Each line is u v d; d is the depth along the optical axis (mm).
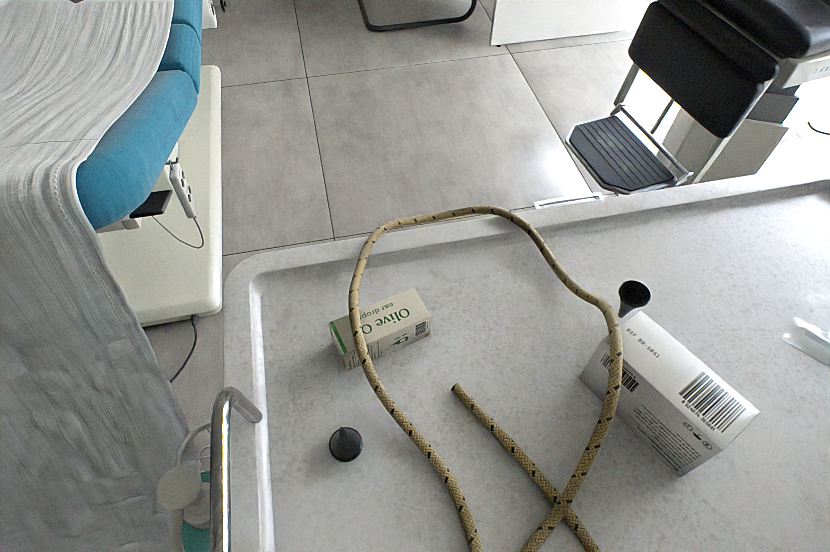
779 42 1206
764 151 1666
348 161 1966
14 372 828
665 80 1476
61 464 964
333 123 2097
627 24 2480
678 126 1781
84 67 1179
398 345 412
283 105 2163
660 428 350
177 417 966
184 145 1905
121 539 1065
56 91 1053
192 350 1482
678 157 1758
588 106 2174
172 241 1639
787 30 1186
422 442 366
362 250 449
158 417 948
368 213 1812
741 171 1743
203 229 1669
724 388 335
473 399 387
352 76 2287
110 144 775
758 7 1235
